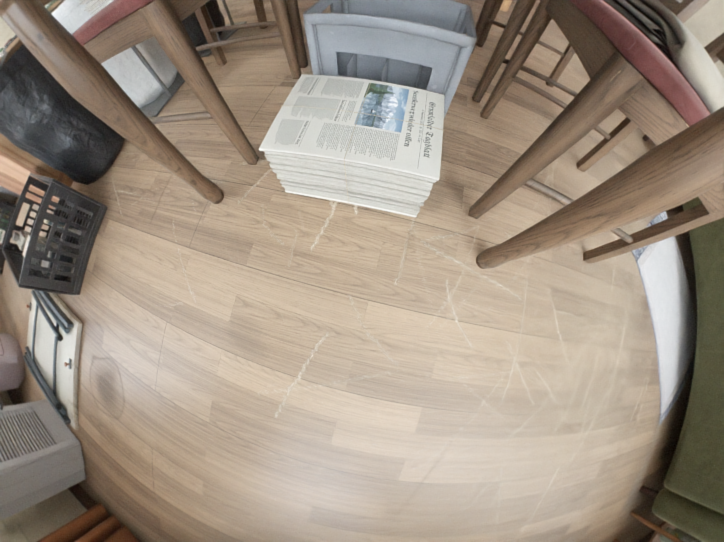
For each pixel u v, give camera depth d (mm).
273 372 421
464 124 582
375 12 472
